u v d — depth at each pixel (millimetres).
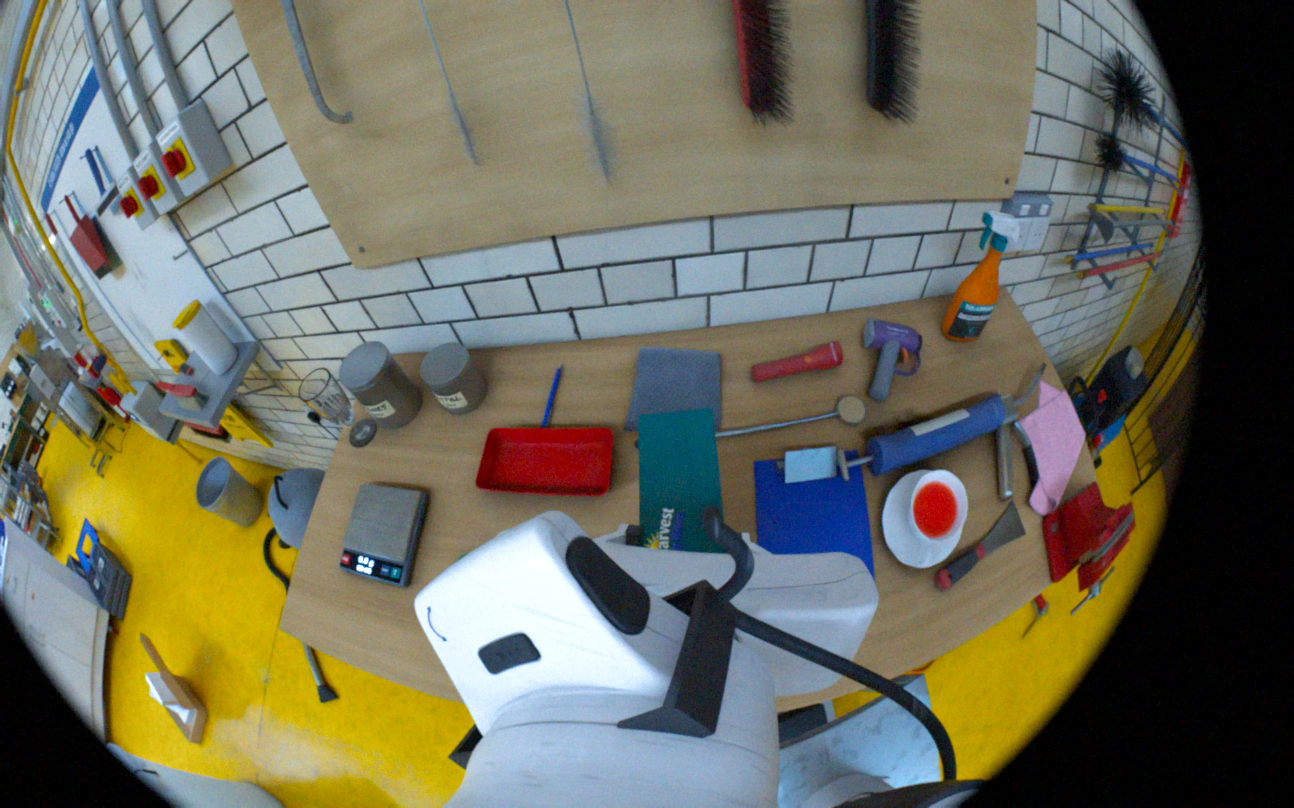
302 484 1184
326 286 780
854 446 496
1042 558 198
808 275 655
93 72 366
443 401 703
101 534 1382
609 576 98
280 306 842
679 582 158
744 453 550
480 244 655
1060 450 286
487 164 559
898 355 575
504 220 621
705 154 519
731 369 664
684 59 436
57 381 1577
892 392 532
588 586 87
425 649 413
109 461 2037
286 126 520
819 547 409
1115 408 354
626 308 747
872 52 346
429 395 774
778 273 660
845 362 604
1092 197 349
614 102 485
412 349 887
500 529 549
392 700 887
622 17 409
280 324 890
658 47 430
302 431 1332
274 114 504
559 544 96
